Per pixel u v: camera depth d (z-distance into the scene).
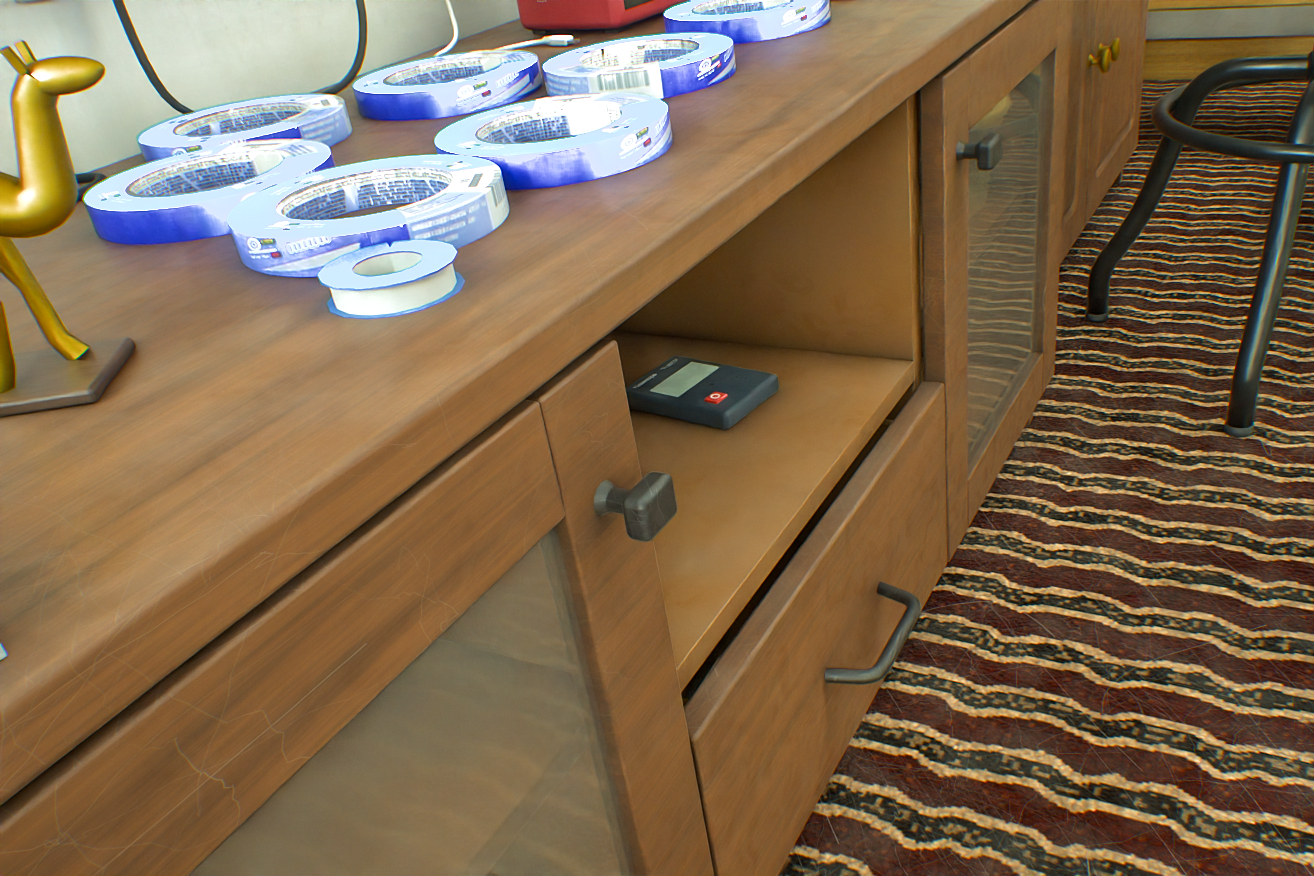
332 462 0.336
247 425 0.364
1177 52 2.009
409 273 0.434
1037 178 1.096
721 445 0.799
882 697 0.938
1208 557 1.046
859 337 0.888
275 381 0.392
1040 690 0.925
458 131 0.604
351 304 0.436
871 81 0.664
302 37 0.864
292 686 0.332
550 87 0.722
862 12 0.855
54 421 0.385
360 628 0.352
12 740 0.259
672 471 0.776
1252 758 0.839
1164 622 0.977
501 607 0.580
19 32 0.683
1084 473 1.190
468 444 0.393
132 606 0.283
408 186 0.557
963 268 0.877
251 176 0.630
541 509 0.428
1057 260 1.174
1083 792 0.831
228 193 0.548
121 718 0.288
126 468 0.348
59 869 0.275
